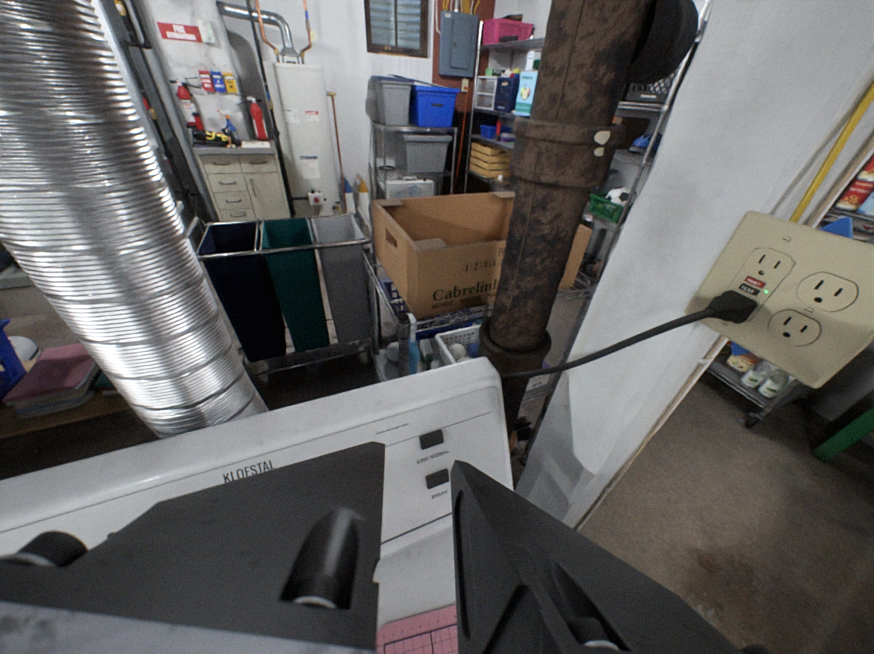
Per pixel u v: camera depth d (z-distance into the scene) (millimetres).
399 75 3072
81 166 227
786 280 294
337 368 1909
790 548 1271
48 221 233
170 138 2820
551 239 504
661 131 2342
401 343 745
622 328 477
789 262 289
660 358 432
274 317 1573
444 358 1243
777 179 294
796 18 265
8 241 238
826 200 331
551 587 52
